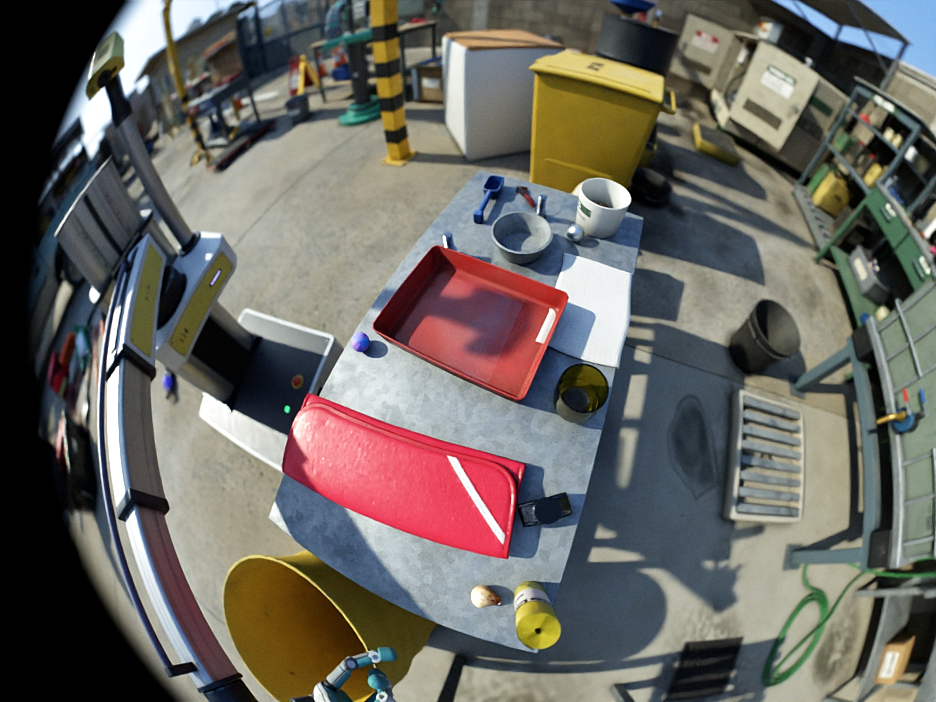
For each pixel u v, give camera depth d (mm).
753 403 1199
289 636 267
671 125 2924
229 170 1639
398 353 512
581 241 731
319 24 3175
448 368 464
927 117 1015
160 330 274
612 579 830
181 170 1619
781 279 1814
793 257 2006
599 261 706
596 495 990
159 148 2096
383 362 497
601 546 893
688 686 572
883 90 1495
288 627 288
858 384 919
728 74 3288
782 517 930
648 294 1509
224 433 580
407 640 371
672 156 2438
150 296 217
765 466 1048
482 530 363
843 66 2111
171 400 674
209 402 603
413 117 2223
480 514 374
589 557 867
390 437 407
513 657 625
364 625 288
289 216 1423
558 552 389
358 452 382
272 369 748
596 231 724
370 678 141
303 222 1413
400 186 1672
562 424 500
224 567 442
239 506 626
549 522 359
